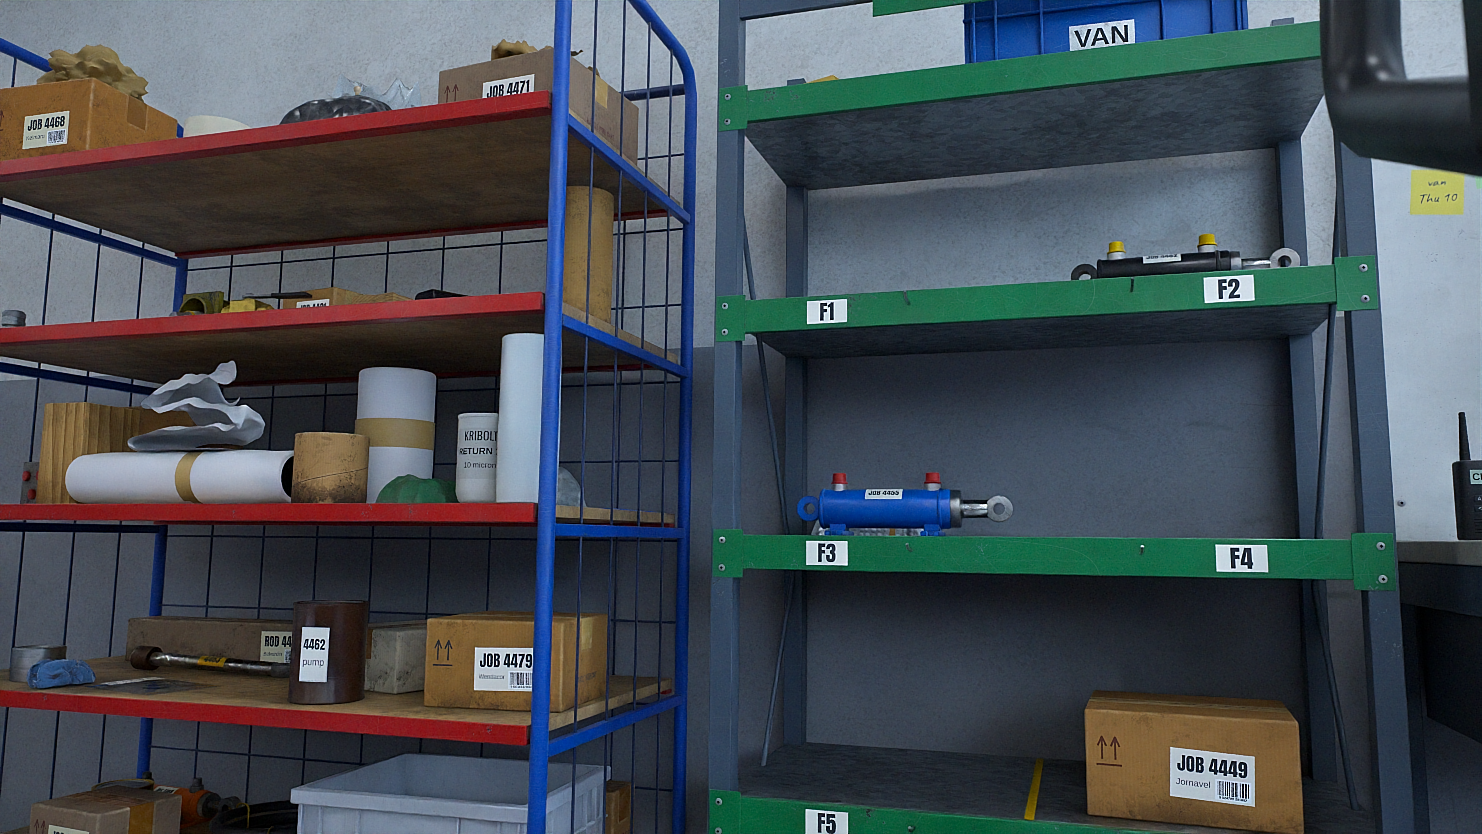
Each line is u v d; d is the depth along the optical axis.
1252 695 1.721
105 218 2.119
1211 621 1.752
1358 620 1.689
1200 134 1.741
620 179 1.735
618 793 1.825
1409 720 1.590
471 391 2.226
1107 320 1.628
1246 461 1.765
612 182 1.877
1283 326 1.660
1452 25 1.752
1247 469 1.764
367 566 2.250
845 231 2.023
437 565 2.200
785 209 2.065
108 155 1.775
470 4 2.346
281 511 1.584
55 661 1.747
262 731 2.279
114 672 1.937
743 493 2.020
